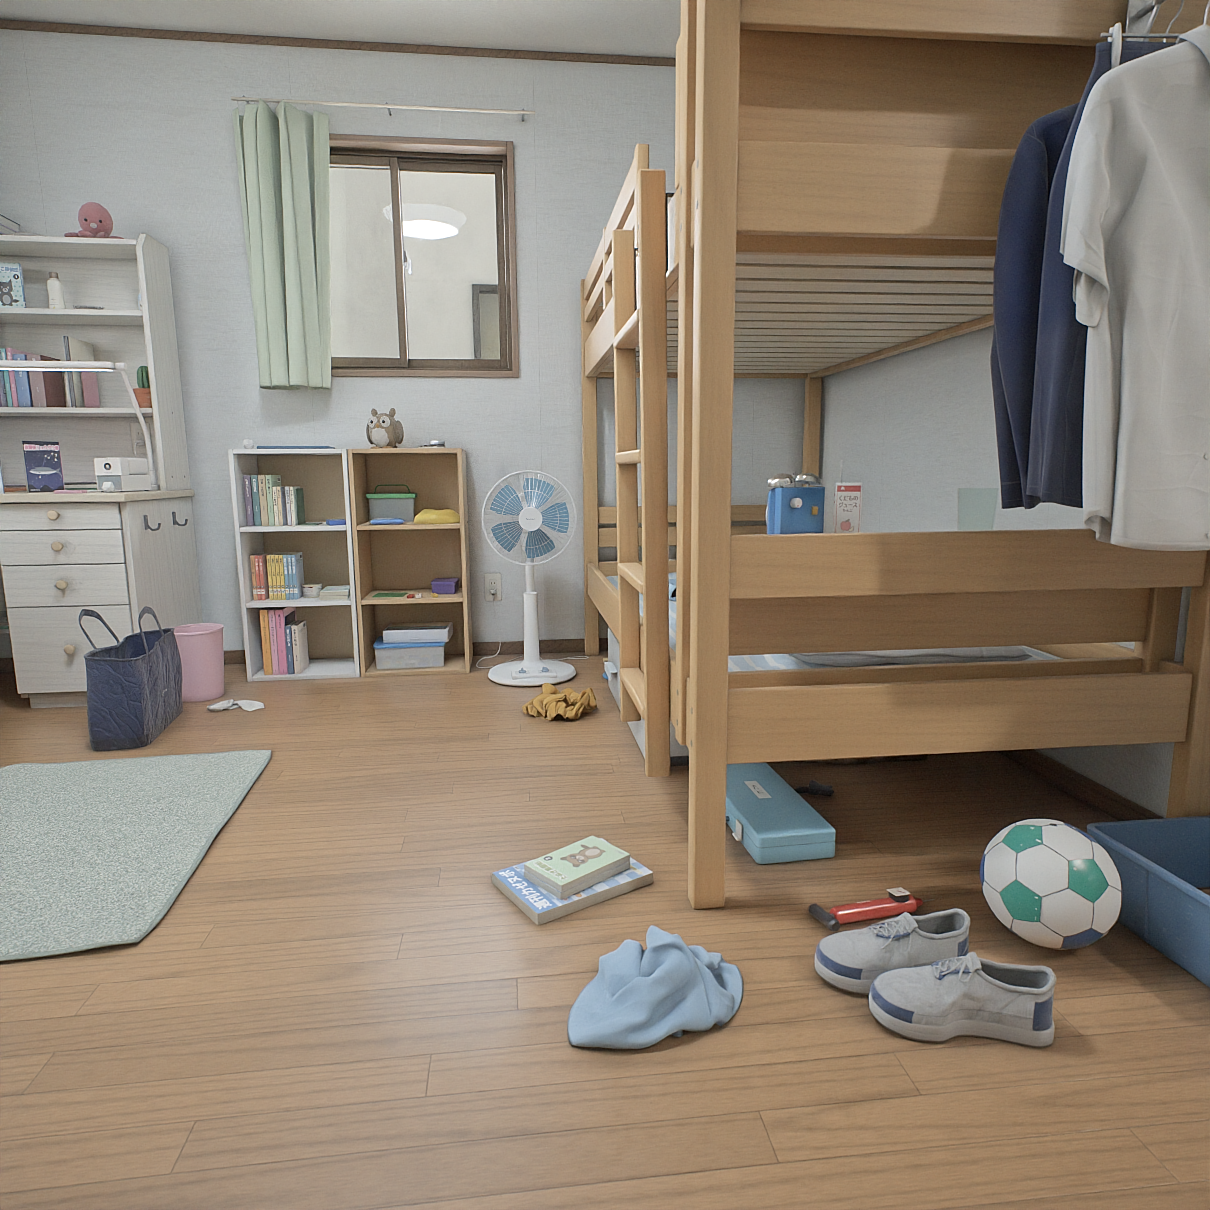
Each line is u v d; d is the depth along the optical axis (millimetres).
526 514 2887
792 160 1277
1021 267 1246
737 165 1260
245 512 3060
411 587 3371
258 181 2935
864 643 1551
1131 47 1163
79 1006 1213
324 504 3276
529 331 3288
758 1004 1199
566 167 3204
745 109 1370
